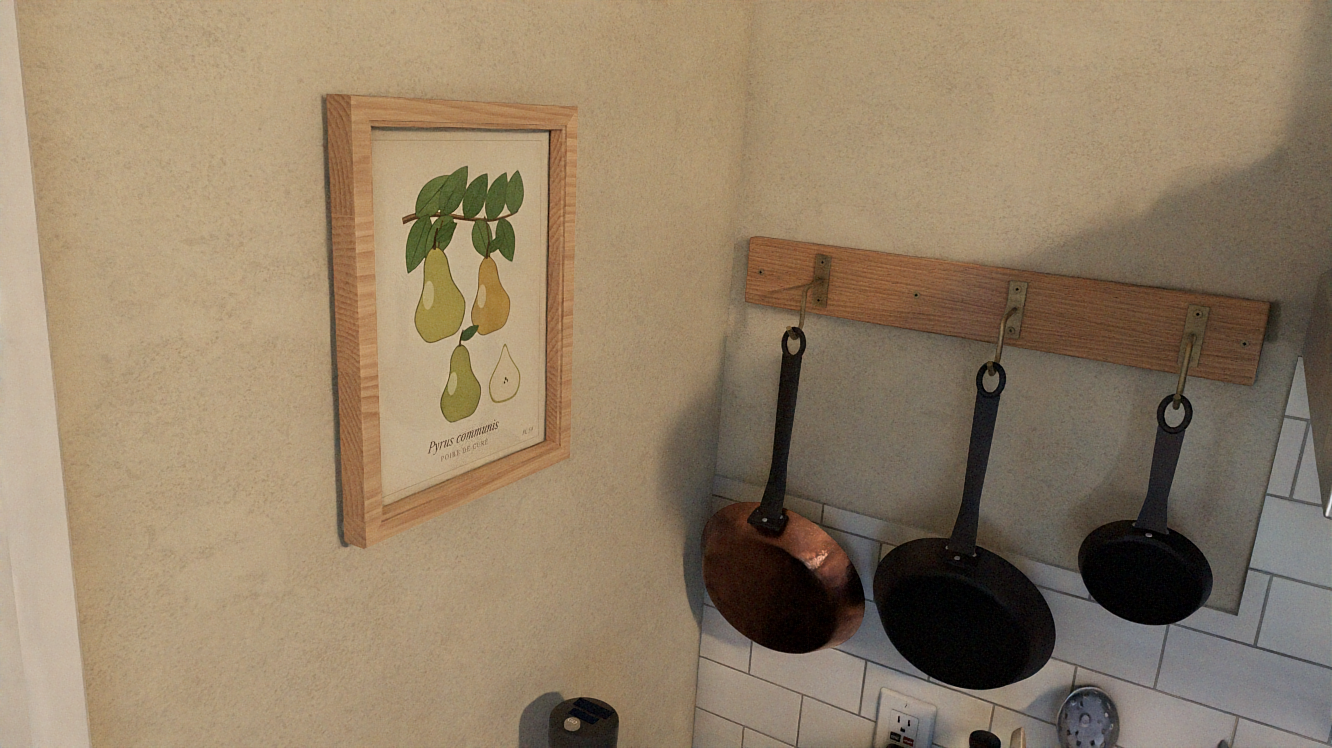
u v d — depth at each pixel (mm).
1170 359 958
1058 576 1068
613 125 942
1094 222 991
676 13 1000
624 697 1181
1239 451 962
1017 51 998
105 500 575
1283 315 921
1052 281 1002
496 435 850
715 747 1359
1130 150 962
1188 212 946
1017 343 1031
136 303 569
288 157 639
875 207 1106
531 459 871
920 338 1107
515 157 811
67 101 517
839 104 1105
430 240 743
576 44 871
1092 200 988
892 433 1146
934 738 1182
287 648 715
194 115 578
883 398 1144
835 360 1166
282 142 633
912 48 1052
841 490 1194
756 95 1155
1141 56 942
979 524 1112
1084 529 1053
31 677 540
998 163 1028
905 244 1096
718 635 1320
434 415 779
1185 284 959
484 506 881
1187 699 1022
